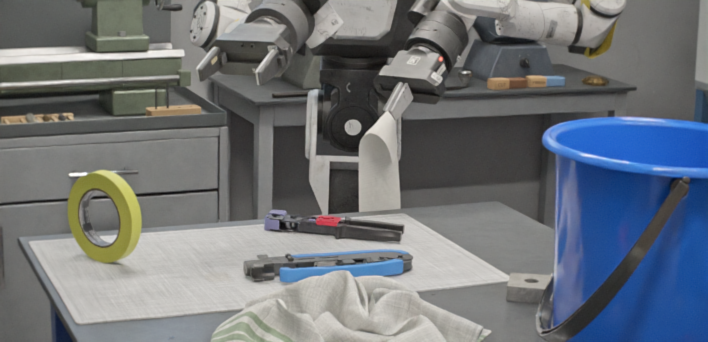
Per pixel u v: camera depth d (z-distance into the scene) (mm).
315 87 3617
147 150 3227
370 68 2480
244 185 3919
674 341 1377
